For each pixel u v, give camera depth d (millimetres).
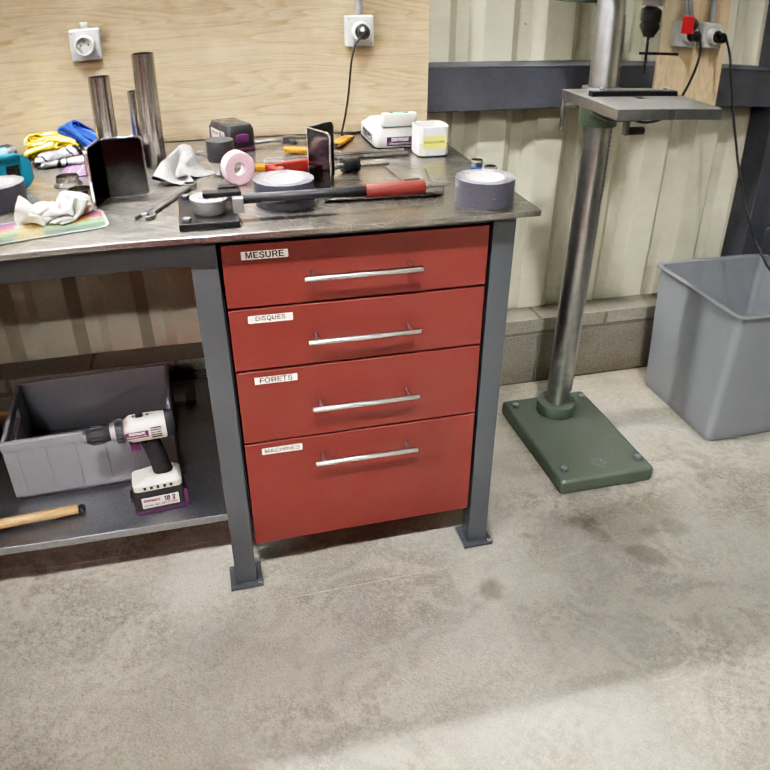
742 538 1962
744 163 2535
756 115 2433
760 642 1657
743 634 1679
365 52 1947
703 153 2503
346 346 1539
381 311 1519
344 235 1423
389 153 1799
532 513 2045
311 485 1704
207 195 1353
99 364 2242
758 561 1886
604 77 1850
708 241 2735
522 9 2147
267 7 1829
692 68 2199
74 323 2254
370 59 1959
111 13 1739
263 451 1620
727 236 2682
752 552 1915
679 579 1834
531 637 1676
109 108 1671
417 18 1935
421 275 1500
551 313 2584
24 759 1383
